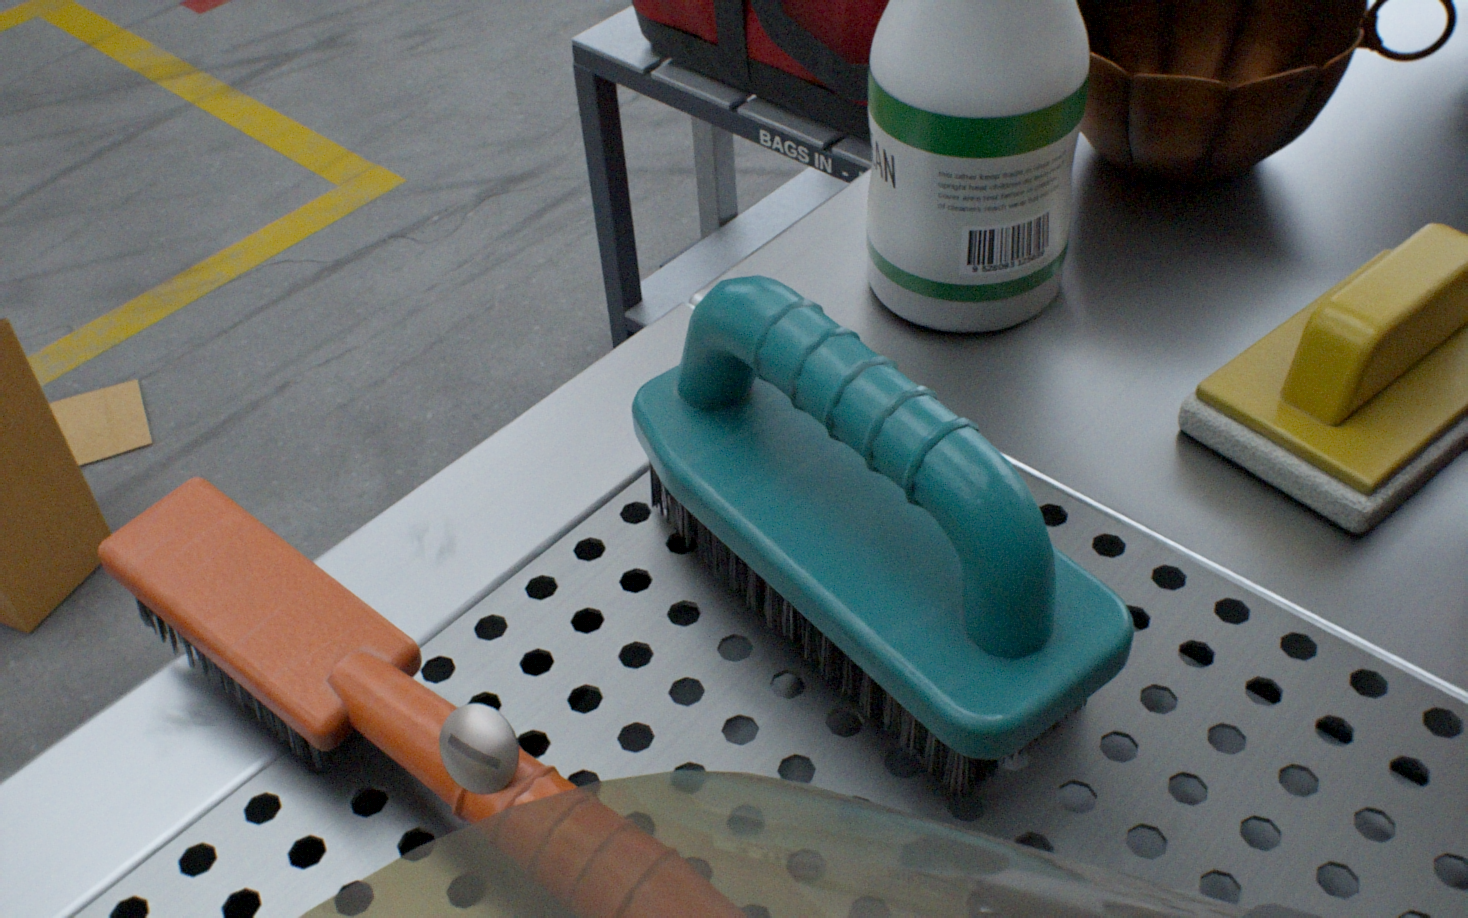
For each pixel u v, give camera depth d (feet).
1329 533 1.403
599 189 5.686
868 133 4.578
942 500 1.097
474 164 7.534
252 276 6.923
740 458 1.331
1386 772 1.209
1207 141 1.721
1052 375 1.595
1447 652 1.292
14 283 6.996
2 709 5.101
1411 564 1.369
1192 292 1.686
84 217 7.385
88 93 8.332
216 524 1.291
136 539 1.274
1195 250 1.745
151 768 1.284
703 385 1.351
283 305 6.740
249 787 1.265
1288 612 1.338
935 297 1.616
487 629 1.435
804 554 1.240
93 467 6.000
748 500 1.291
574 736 1.284
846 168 4.653
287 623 1.229
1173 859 1.162
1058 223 1.589
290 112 8.038
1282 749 1.231
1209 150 1.739
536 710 1.307
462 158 7.584
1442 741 1.227
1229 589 1.362
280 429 6.105
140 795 1.264
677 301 6.100
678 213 7.097
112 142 7.914
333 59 8.457
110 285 6.937
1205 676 1.291
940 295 1.611
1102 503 1.451
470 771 1.104
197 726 1.315
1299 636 1.322
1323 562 1.377
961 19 1.418
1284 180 1.840
